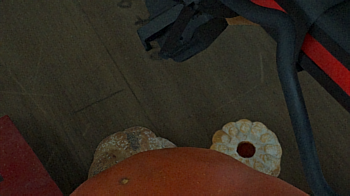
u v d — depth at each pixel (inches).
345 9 14.56
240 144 30.95
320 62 15.33
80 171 31.29
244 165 24.38
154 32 24.89
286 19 14.68
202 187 22.54
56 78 33.66
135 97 33.16
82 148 31.84
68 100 33.07
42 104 32.96
